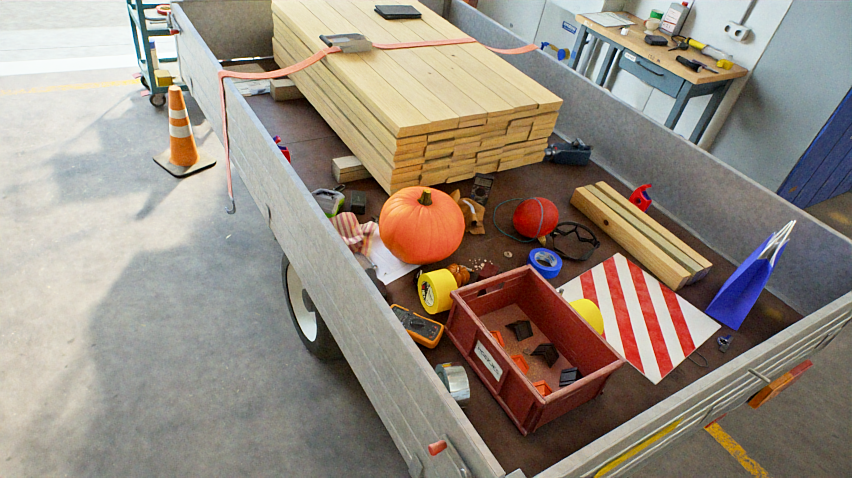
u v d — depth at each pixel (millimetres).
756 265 1722
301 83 2477
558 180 2391
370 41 2222
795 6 2919
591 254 1986
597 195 2213
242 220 2874
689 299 1914
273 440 1984
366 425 2084
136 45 3652
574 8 3855
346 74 2054
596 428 1455
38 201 2751
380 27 2485
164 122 3474
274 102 2538
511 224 2092
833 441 2366
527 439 1398
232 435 1976
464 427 1062
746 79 3208
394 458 2001
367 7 2665
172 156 3107
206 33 2662
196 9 2573
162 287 2448
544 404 1289
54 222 2656
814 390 2573
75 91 3593
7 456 1811
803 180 3272
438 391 1117
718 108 3383
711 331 1803
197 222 2809
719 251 2157
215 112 2250
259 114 2434
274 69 2800
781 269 1993
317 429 2042
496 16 4857
